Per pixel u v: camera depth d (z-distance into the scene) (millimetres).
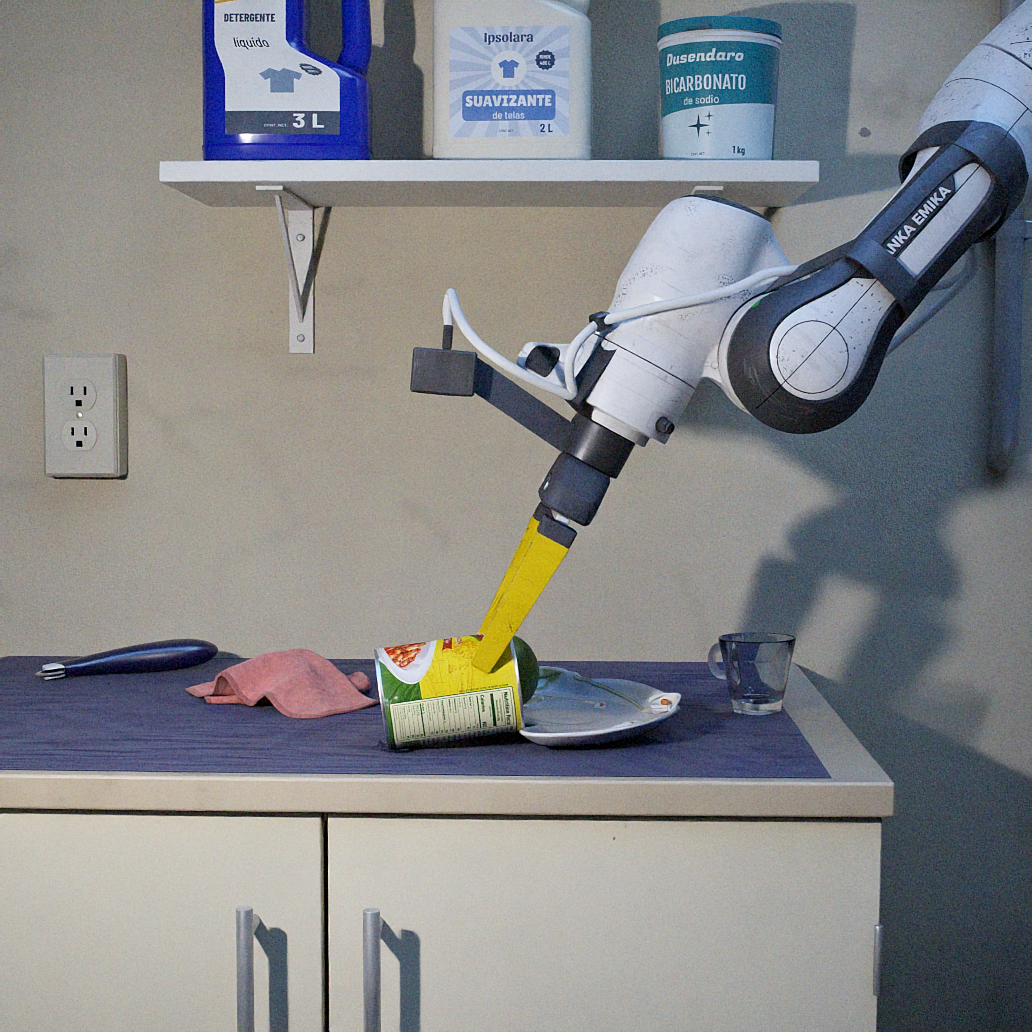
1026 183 1234
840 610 1757
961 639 1756
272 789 1239
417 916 1255
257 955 1260
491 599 1765
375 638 1771
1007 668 1757
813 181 1508
